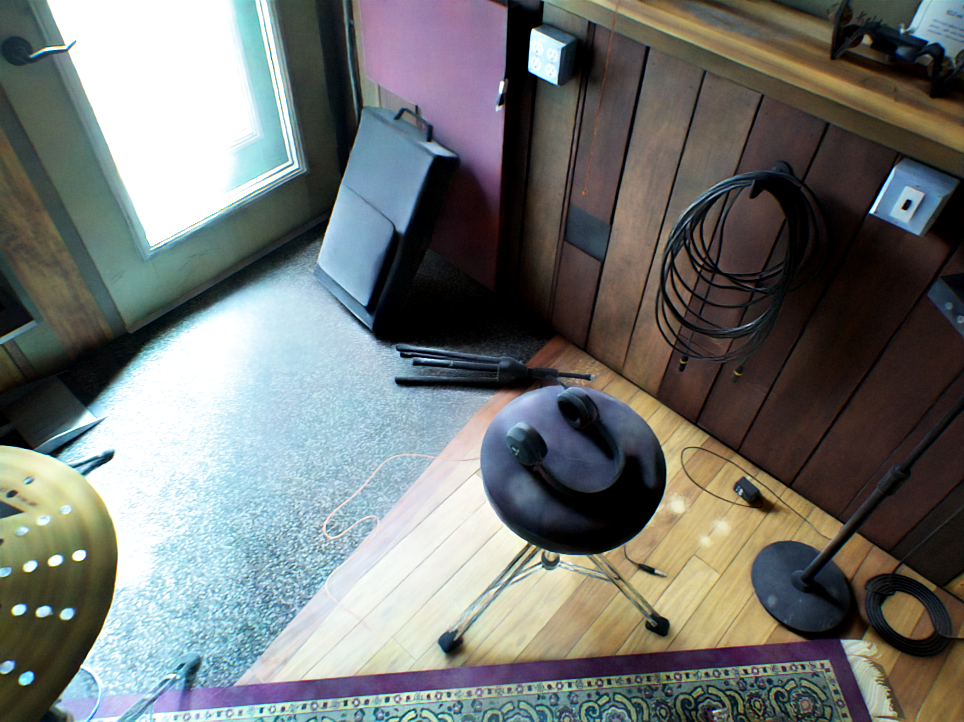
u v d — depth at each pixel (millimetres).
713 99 1546
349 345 2346
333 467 2055
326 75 2399
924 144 1290
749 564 1905
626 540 1368
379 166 2183
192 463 2052
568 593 1841
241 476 2029
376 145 2180
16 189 1859
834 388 1752
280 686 1673
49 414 2142
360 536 1923
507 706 1659
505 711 1652
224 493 1994
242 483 2015
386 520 1955
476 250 2369
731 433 2096
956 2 1191
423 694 1670
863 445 1790
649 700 1675
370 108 2185
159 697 1508
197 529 1924
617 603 1828
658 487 1386
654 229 1860
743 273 1745
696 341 1982
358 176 2249
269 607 1797
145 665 1703
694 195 1718
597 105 1766
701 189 1695
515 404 1497
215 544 1899
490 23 1786
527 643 1759
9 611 821
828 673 1725
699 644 1769
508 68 1833
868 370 1683
